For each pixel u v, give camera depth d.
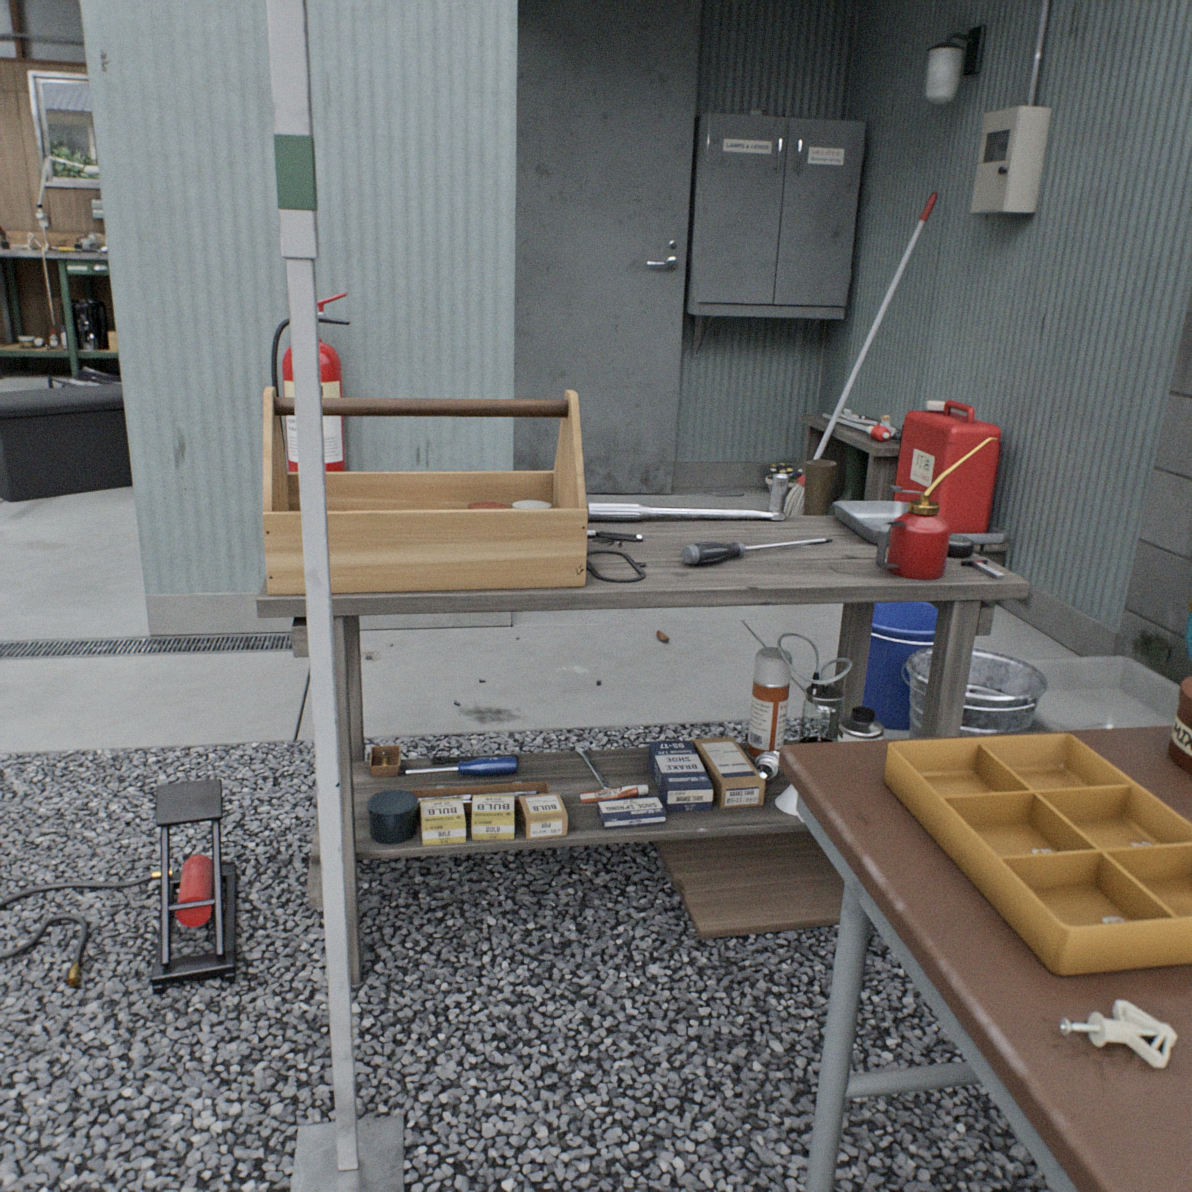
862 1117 1.363
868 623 1.910
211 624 2.889
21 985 1.550
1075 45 2.958
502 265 2.728
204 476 2.764
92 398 4.309
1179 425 2.587
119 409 4.394
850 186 4.292
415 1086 1.388
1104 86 2.842
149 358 2.648
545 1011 1.531
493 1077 1.407
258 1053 1.432
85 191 7.666
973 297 3.523
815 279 4.391
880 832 0.703
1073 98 2.979
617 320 4.447
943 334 3.720
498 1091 1.391
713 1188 1.259
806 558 1.612
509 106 2.606
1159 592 2.670
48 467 4.243
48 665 2.657
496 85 2.587
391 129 2.580
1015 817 0.709
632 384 4.544
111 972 1.575
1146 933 0.566
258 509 2.822
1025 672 2.213
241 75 2.484
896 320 4.086
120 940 1.648
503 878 1.855
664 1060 1.445
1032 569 3.217
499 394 2.837
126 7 2.400
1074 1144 0.463
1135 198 2.729
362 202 2.622
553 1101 1.378
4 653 2.737
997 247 3.370
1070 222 2.996
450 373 2.790
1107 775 0.742
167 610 2.856
